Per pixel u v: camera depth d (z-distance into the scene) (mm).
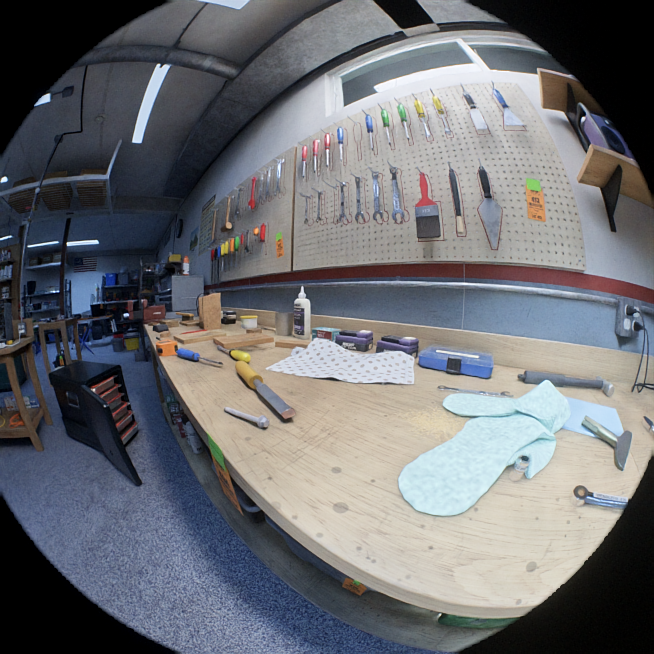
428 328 648
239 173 1452
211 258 1712
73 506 328
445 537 96
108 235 3690
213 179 1869
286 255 1079
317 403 361
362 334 703
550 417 160
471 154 438
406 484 164
